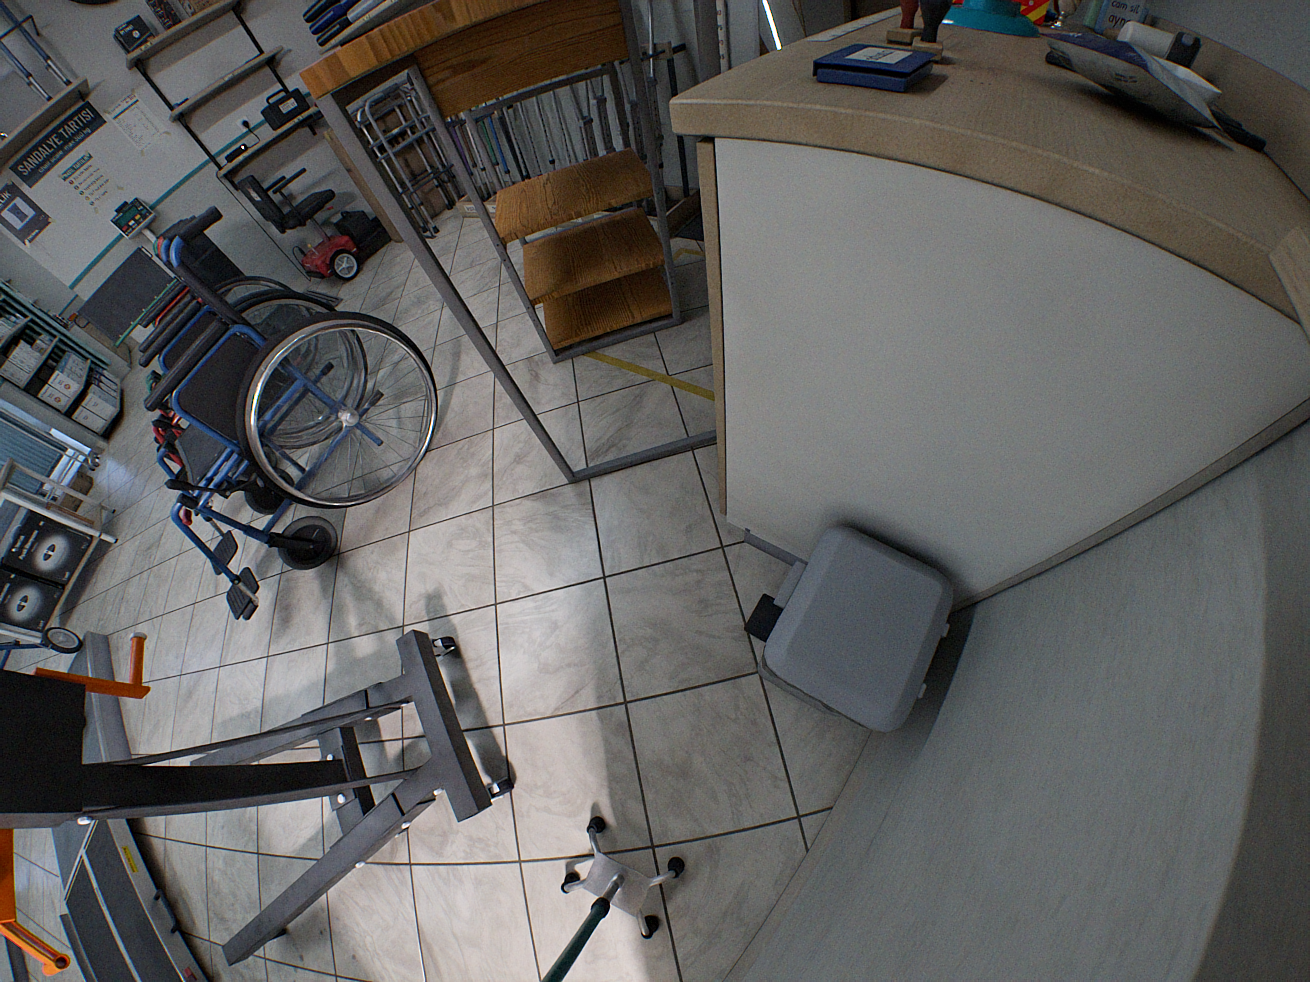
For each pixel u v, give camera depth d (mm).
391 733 931
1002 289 238
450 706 837
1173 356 184
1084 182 151
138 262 1038
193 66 1119
